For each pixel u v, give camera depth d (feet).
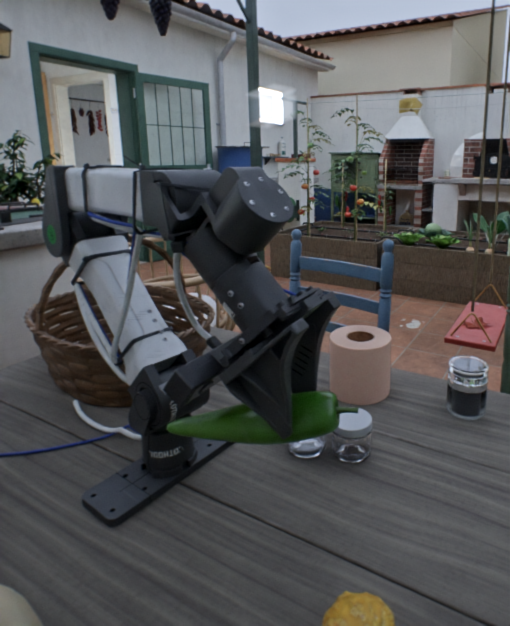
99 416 2.297
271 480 1.845
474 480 1.849
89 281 1.927
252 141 8.682
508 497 1.757
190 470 1.875
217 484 1.822
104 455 1.997
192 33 17.318
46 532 1.586
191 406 1.780
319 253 13.544
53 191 1.849
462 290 11.704
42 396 2.488
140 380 1.734
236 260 1.383
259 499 1.742
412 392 2.541
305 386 1.521
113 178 1.670
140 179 1.500
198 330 1.625
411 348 9.035
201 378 1.388
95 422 2.205
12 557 1.487
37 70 12.447
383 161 22.262
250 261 1.468
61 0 12.873
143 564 1.463
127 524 1.622
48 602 1.337
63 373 2.396
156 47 15.911
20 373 2.753
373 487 1.808
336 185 23.925
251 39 8.279
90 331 1.881
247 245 1.314
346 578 1.416
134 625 1.272
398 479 1.853
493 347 5.357
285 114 23.425
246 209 1.230
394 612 1.311
